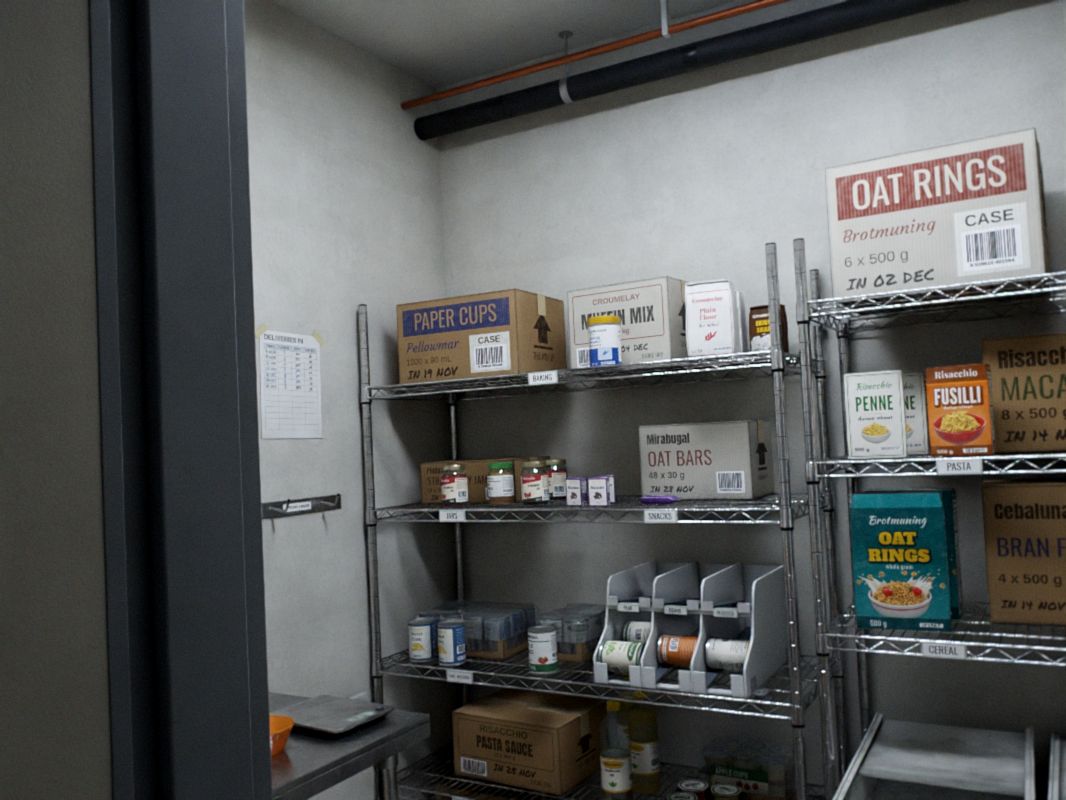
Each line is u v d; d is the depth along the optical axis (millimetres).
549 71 2814
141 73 570
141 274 568
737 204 2509
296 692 2323
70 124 480
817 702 2389
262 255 2311
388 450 2703
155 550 559
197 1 602
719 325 2171
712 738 2533
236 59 647
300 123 2460
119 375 496
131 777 488
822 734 1932
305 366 2419
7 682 434
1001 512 1947
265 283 2315
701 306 2191
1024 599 1925
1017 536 1933
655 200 2632
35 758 444
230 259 614
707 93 2555
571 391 2740
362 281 2646
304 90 2481
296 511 2355
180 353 574
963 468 1792
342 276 2571
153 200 564
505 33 2650
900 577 1928
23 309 452
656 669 2214
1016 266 1821
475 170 2951
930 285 1906
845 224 2000
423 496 2681
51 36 474
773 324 1988
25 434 449
